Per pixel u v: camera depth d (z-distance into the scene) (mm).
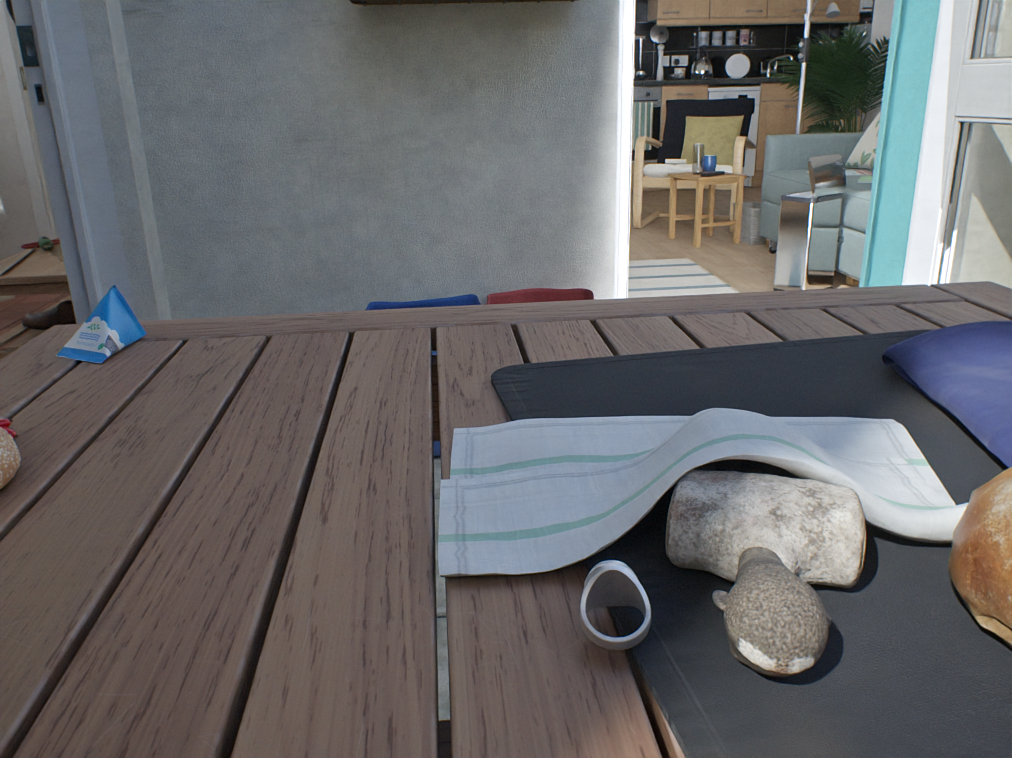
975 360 451
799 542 272
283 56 2078
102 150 2020
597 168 2240
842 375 492
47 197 3951
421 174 2204
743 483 294
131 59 2049
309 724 237
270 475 392
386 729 235
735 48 7287
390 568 313
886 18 4832
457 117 2164
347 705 244
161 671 261
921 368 456
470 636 273
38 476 397
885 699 236
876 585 289
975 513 265
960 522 276
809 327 600
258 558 322
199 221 2193
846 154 4470
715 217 5604
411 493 371
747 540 272
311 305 2295
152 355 577
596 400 464
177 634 278
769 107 6913
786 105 6920
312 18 2055
